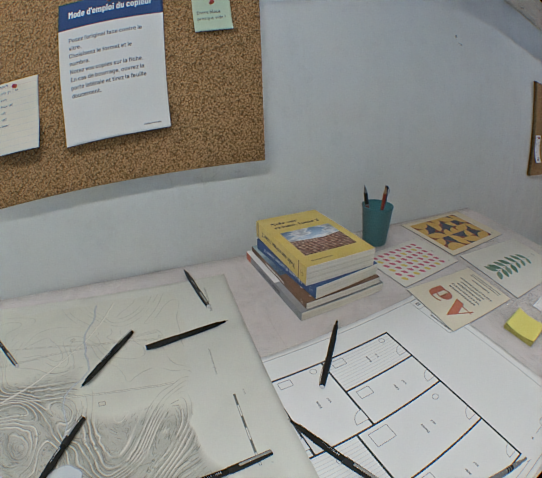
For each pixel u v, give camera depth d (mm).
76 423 328
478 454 261
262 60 614
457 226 870
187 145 617
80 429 331
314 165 755
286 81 650
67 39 440
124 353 477
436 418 333
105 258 668
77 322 542
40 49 426
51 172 535
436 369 413
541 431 248
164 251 713
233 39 556
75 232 621
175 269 721
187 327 542
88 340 499
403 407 362
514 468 214
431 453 286
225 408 387
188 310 585
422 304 561
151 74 534
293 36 610
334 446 324
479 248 742
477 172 991
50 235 601
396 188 872
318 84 675
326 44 639
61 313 563
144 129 564
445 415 334
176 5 489
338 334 512
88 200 607
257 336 519
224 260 752
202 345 501
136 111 552
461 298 559
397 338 488
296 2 575
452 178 948
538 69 943
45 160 521
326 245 597
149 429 349
